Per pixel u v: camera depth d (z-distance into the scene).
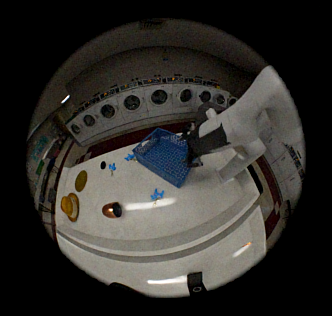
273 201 0.621
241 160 0.274
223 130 0.102
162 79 1.632
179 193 0.428
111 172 0.520
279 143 0.708
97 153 1.782
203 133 0.147
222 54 0.695
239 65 0.840
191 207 0.377
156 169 0.421
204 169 0.499
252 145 0.202
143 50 0.897
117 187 0.456
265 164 1.241
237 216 0.241
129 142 1.893
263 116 0.116
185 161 0.277
